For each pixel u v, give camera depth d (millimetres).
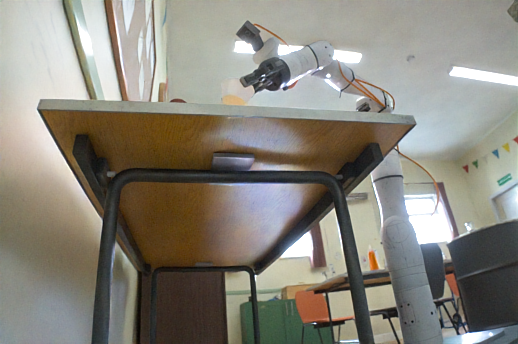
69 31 608
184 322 1533
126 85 1150
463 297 1563
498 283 1370
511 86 4426
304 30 3469
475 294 1456
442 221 5532
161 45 2771
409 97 4557
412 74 4135
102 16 844
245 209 795
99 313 421
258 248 1140
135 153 545
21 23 411
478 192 5755
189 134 507
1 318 352
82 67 699
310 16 3313
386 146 579
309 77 4108
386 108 973
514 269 1357
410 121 518
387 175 872
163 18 2790
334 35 3542
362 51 3761
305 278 4663
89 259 781
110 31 930
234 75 4005
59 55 567
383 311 1882
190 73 3925
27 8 424
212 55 3706
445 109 4865
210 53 3678
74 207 679
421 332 635
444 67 4033
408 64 3971
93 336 404
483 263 1463
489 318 1345
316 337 3820
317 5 3198
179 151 547
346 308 4472
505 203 5168
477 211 5738
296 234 910
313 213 796
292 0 3139
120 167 583
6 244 385
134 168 562
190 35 3440
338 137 542
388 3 3182
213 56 3720
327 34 3527
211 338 1508
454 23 3399
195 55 3687
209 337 1509
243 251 1164
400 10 3257
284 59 735
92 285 794
